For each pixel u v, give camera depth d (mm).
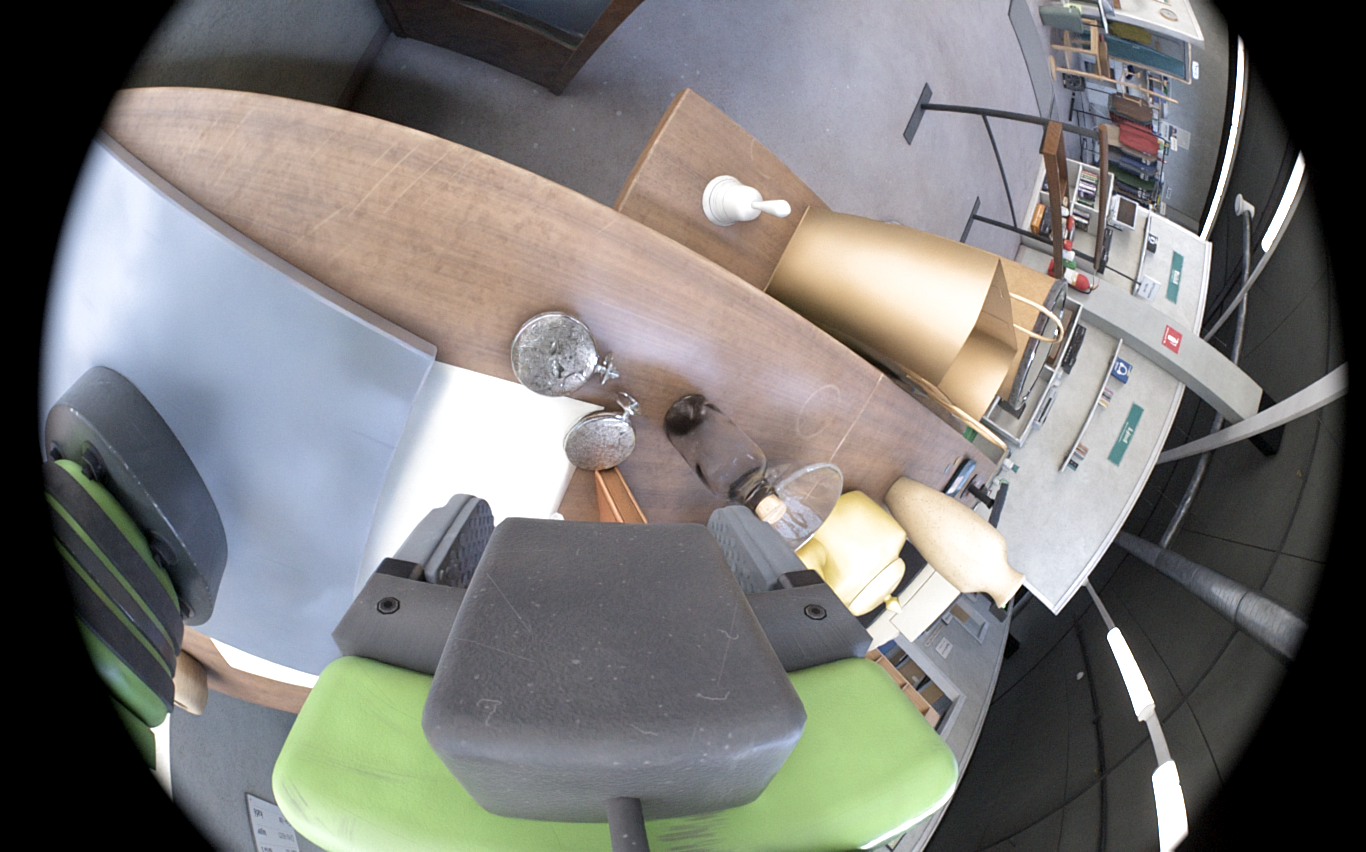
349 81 390
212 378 76
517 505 229
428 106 590
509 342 179
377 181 107
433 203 126
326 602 158
